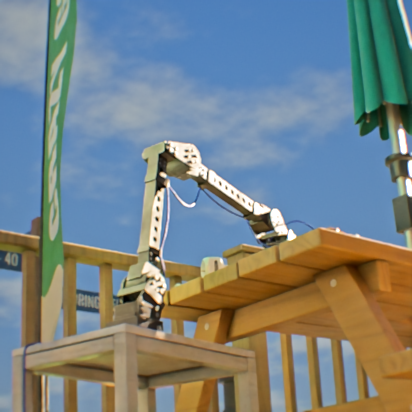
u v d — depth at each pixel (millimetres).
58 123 1893
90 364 1842
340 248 1707
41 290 2061
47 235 2045
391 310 2246
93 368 1878
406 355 1445
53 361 1651
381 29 2584
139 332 1580
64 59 1969
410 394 1590
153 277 1858
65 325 2447
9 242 2380
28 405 1692
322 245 1676
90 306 5991
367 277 1792
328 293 1820
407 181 2487
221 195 2245
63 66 1964
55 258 1917
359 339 1723
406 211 2432
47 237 2043
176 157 2055
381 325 1689
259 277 1863
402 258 1831
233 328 2113
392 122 2557
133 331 1567
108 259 2584
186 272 2766
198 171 2154
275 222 2370
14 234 2398
